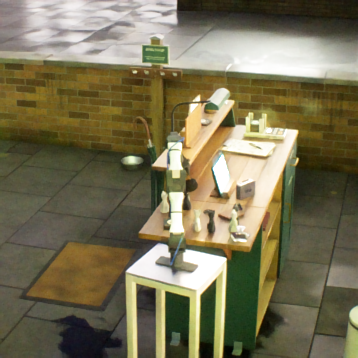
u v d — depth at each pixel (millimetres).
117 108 7609
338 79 6757
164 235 3880
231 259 4333
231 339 4497
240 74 7054
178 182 3712
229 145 5017
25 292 5216
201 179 4542
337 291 5073
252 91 7092
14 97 7961
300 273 5336
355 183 6788
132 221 6242
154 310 4978
